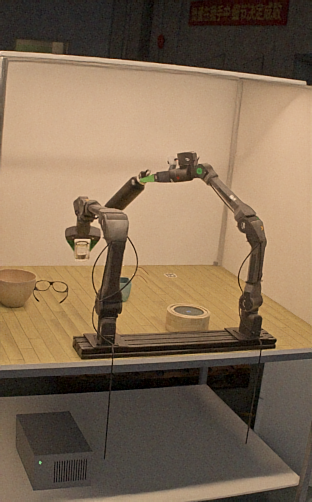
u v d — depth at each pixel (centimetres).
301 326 308.8
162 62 957.9
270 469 320.2
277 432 354.6
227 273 376.4
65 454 285.1
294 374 345.0
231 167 376.1
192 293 337.9
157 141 359.2
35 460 281.0
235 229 374.5
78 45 1166.9
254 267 271.9
